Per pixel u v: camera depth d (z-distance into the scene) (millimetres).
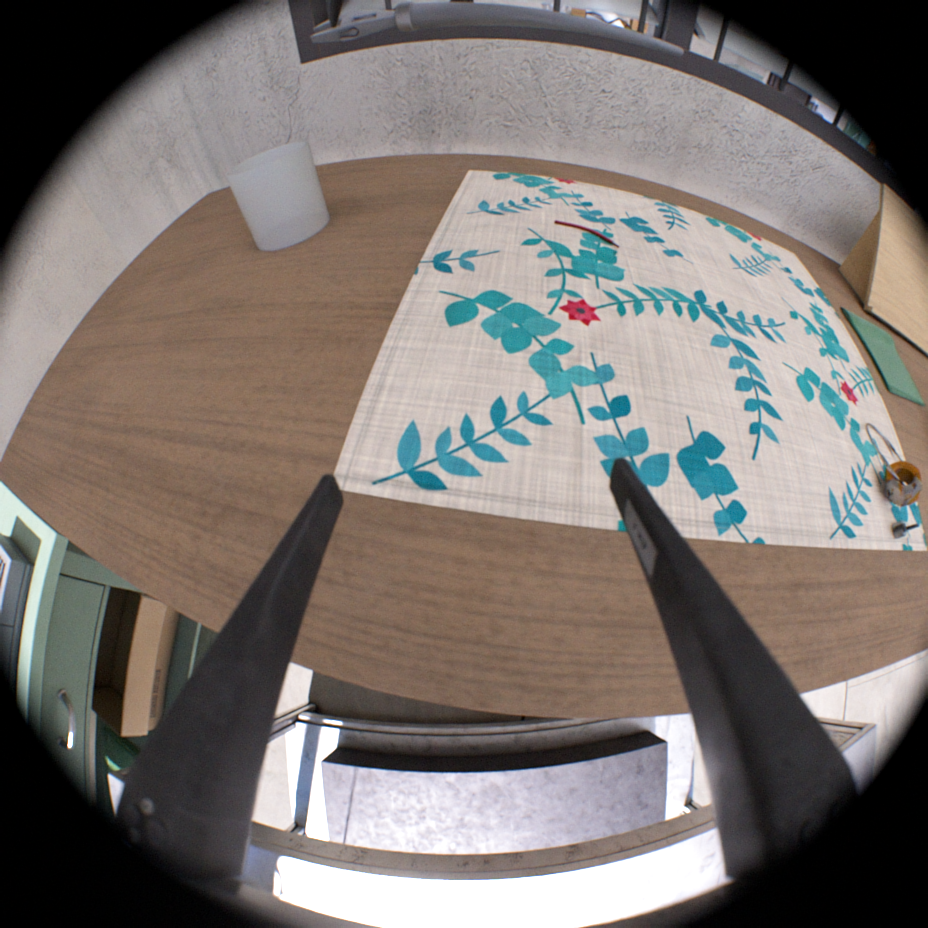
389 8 214
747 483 177
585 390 206
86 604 312
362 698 809
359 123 402
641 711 128
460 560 165
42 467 190
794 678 123
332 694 809
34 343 411
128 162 363
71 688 240
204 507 176
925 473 174
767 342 235
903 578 135
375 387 208
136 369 235
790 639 134
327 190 376
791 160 280
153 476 185
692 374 214
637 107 317
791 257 332
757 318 250
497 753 631
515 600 156
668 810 515
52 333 462
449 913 150
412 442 191
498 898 161
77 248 451
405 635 149
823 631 132
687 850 166
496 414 198
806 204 331
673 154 369
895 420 205
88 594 320
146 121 292
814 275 321
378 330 234
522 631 149
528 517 172
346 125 404
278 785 659
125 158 351
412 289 251
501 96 349
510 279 256
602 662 141
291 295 260
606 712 130
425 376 211
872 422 200
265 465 188
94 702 442
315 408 205
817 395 211
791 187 321
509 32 247
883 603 130
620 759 533
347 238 300
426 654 145
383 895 160
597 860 182
